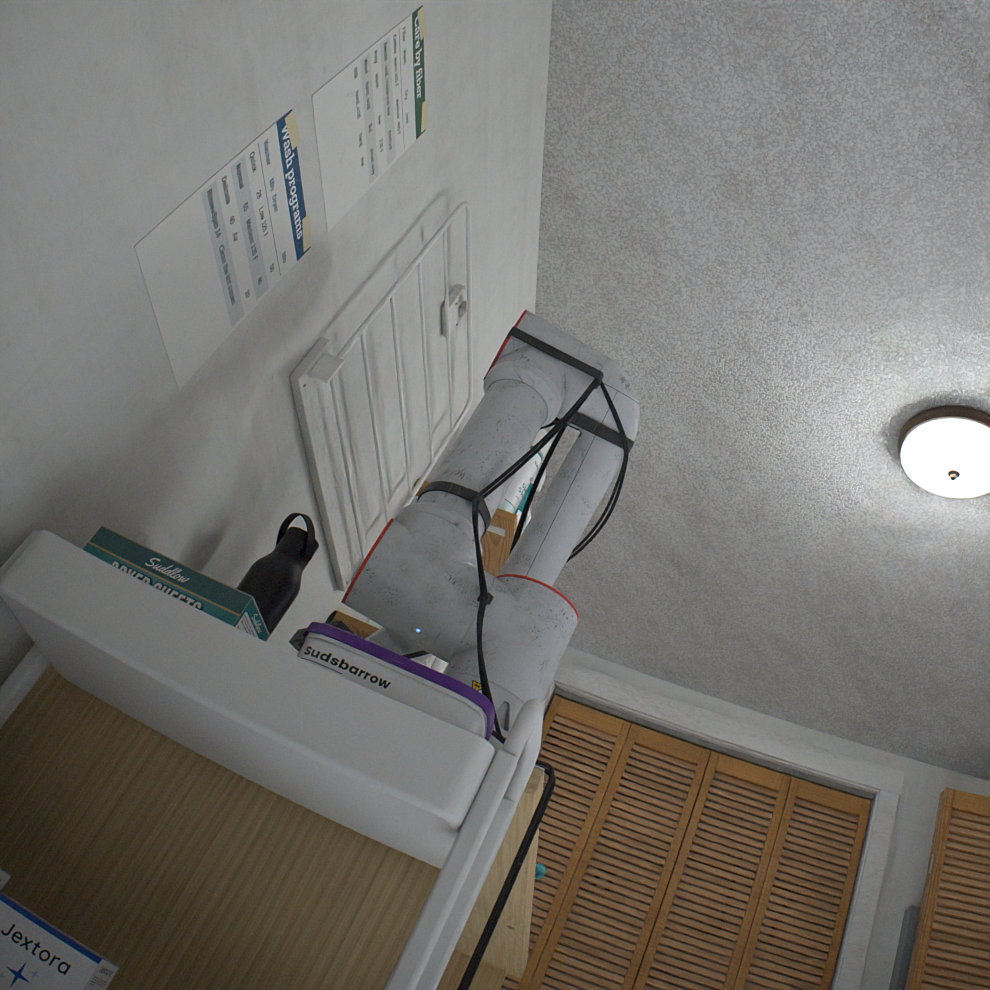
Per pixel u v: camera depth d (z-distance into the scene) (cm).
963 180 180.1
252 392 120.2
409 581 104.5
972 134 173.9
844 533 253.5
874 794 310.3
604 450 138.3
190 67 90.9
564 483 137.3
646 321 230.1
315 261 127.2
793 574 271.9
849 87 176.9
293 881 76.9
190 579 80.1
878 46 170.1
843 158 186.3
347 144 126.3
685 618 305.4
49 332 81.4
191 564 115.5
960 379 209.0
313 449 138.2
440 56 146.1
